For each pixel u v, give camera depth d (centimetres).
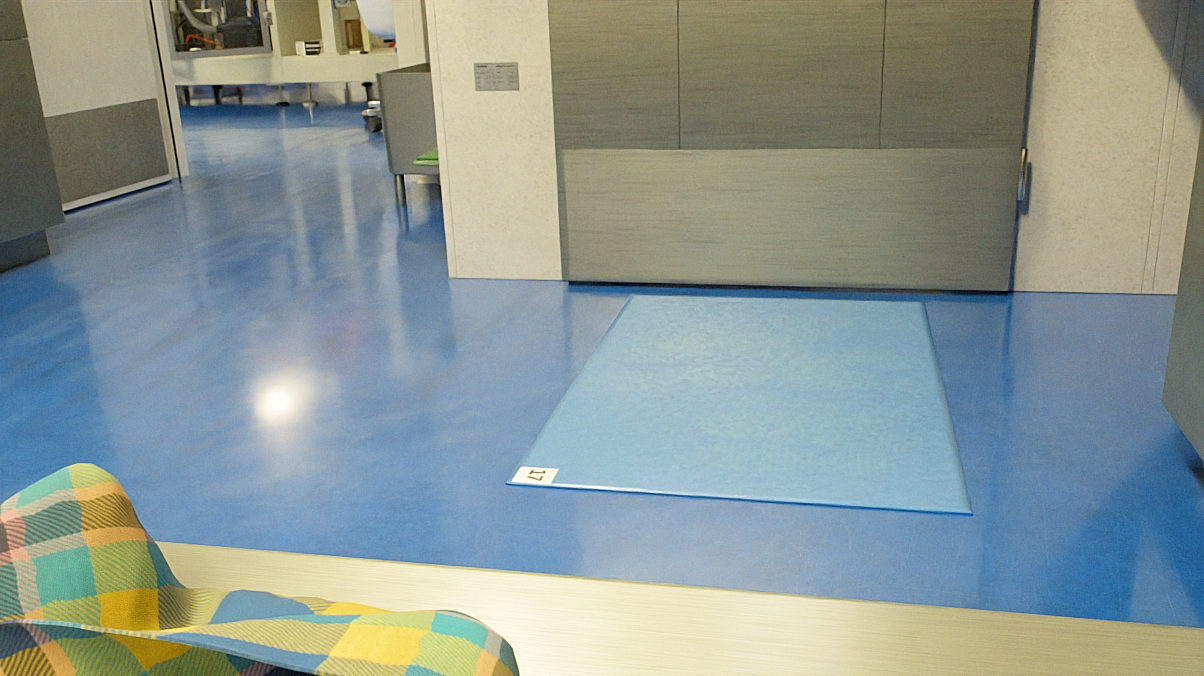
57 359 198.8
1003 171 207.2
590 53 216.6
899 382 171.9
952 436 151.4
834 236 218.2
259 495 142.1
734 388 172.0
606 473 144.0
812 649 28.8
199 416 169.5
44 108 324.1
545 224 235.2
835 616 30.2
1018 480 138.5
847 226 217.0
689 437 154.3
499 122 229.8
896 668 27.9
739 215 220.9
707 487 139.0
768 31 208.0
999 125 204.8
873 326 199.3
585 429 158.4
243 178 385.0
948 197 211.0
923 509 131.3
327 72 611.4
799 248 220.5
